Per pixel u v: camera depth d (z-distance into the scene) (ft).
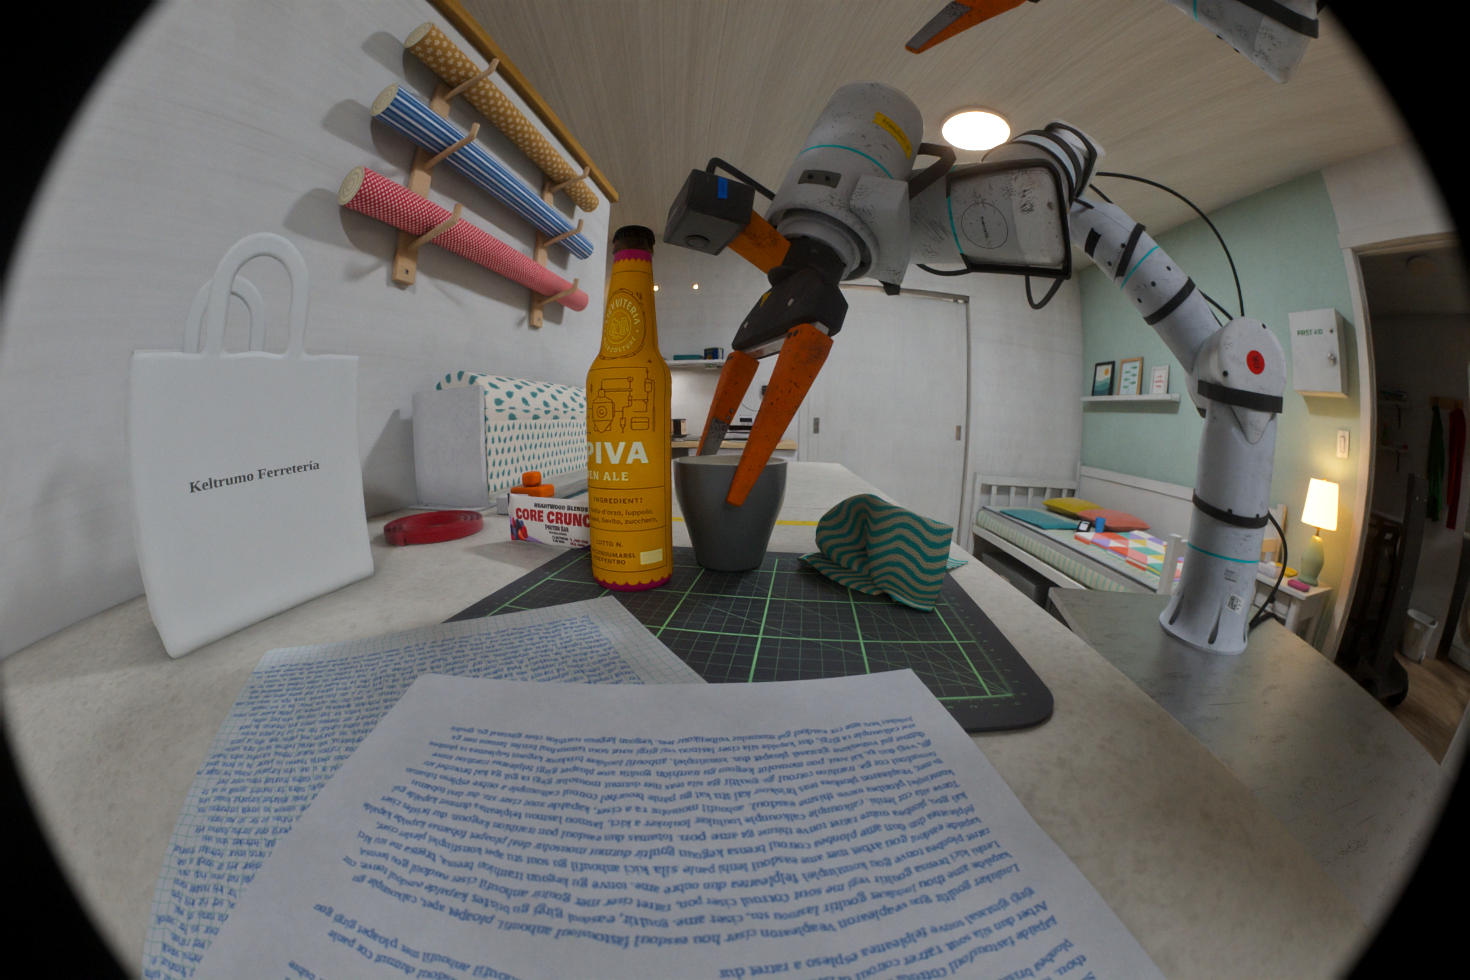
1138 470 7.206
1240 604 1.016
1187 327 1.223
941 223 1.041
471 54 1.342
